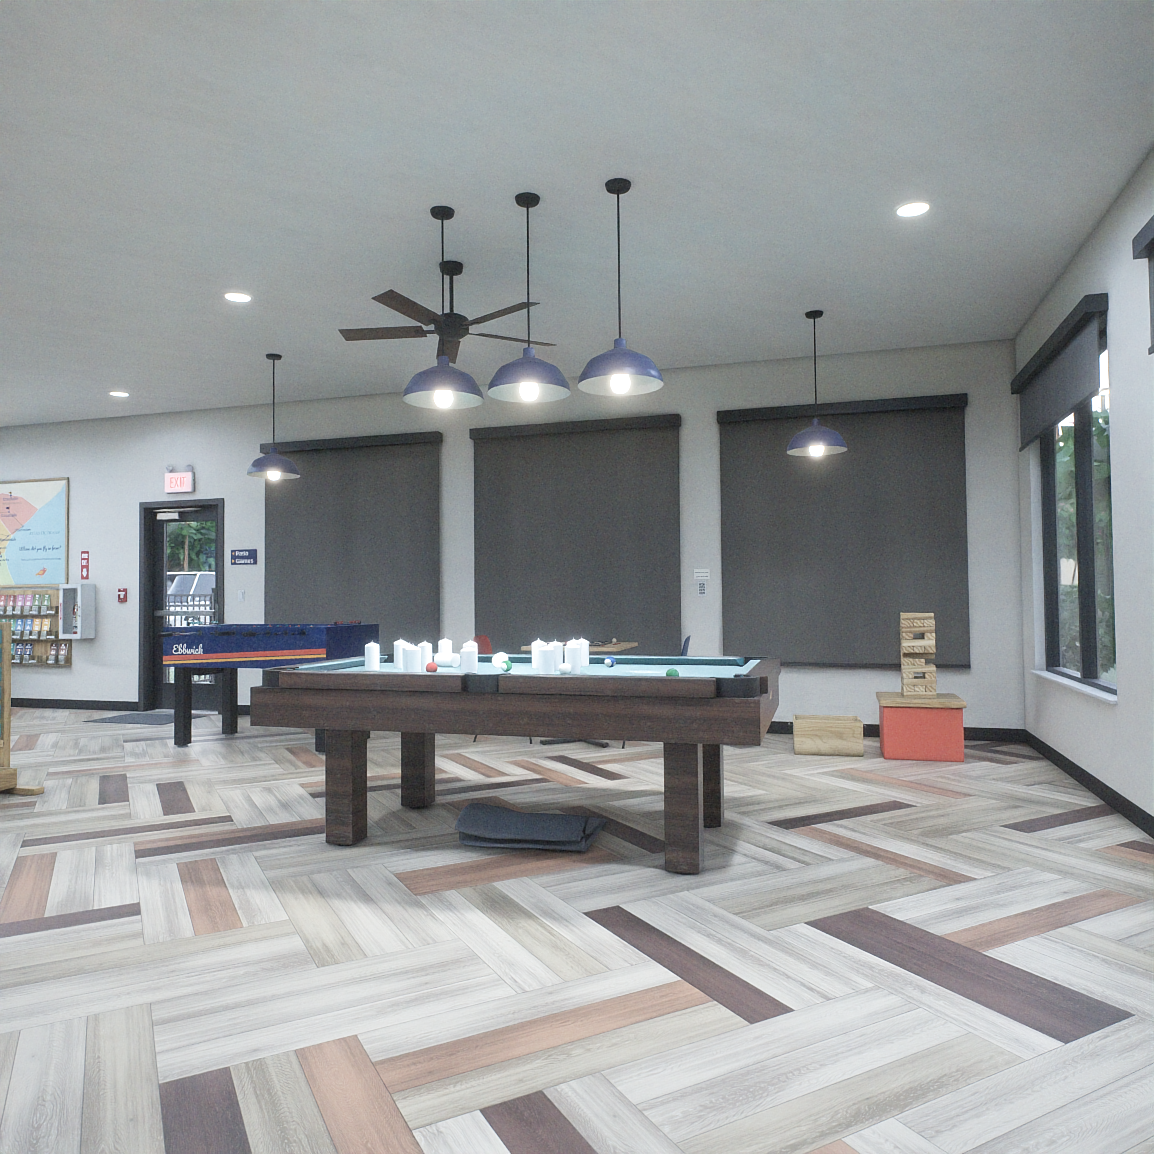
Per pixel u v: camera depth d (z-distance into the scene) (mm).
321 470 8185
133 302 5545
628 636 7277
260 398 8206
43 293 5368
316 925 2947
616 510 7340
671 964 2606
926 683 5897
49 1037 2205
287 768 5714
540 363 3992
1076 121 3527
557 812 4468
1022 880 3337
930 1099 1896
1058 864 3530
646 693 3282
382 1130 1805
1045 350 5199
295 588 8228
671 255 4869
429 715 3563
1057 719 5502
